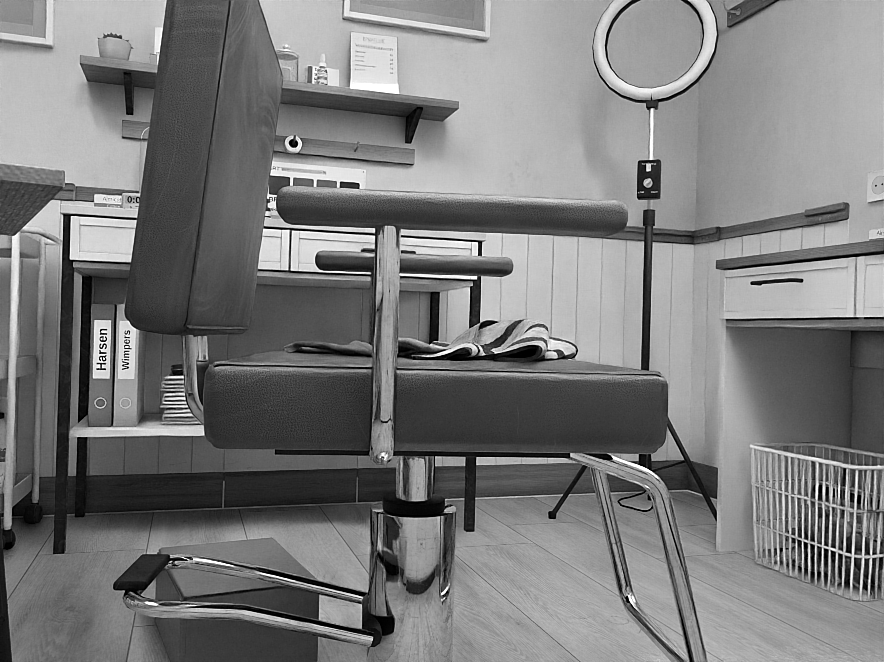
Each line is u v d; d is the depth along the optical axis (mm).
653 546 2186
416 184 2684
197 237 790
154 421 2223
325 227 2140
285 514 2443
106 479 2390
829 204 2386
